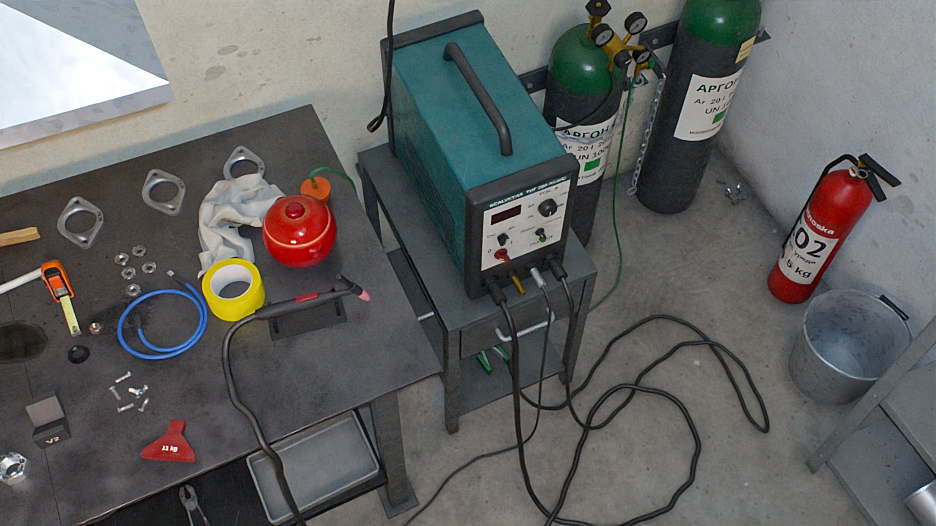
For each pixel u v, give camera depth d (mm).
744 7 2434
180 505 2317
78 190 2017
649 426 2698
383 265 1934
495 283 2118
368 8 2121
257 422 1719
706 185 3182
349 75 2257
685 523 2550
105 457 1700
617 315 2895
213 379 1785
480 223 1917
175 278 1892
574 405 2726
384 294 1896
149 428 1730
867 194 2514
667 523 2548
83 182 2029
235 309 1818
